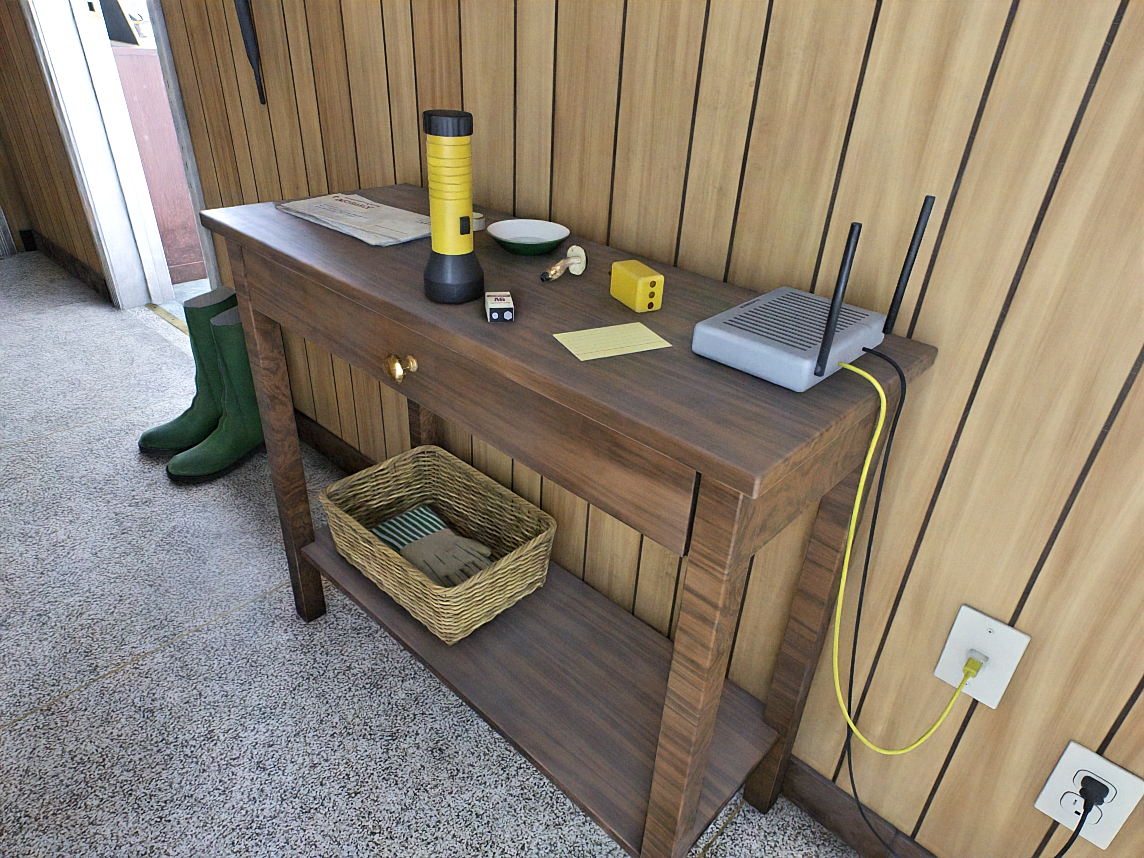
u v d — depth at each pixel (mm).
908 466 834
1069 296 676
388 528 1326
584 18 924
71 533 1594
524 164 1078
